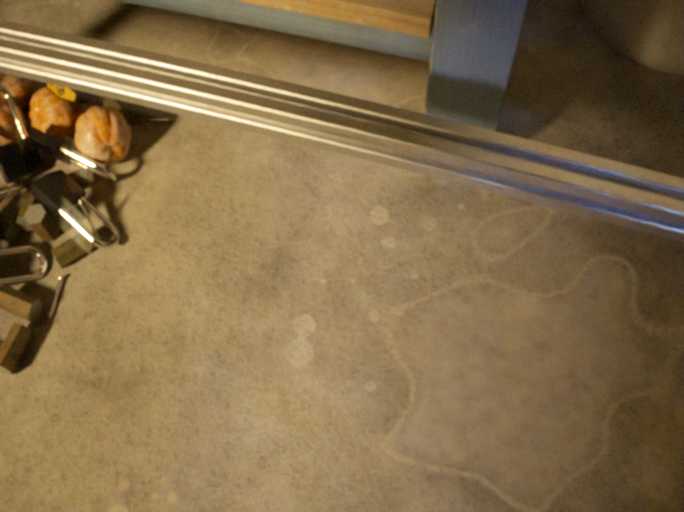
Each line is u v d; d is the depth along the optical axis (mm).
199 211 798
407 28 698
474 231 777
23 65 648
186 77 615
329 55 914
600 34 919
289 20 763
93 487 649
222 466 657
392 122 581
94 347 719
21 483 651
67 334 727
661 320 720
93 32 947
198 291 748
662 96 870
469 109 737
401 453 660
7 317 738
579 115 856
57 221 796
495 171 557
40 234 764
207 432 673
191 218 794
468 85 709
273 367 704
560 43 918
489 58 672
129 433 674
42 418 683
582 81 884
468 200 798
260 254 769
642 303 730
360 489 644
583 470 647
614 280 744
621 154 826
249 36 935
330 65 905
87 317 736
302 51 919
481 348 709
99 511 638
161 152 841
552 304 732
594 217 564
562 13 946
